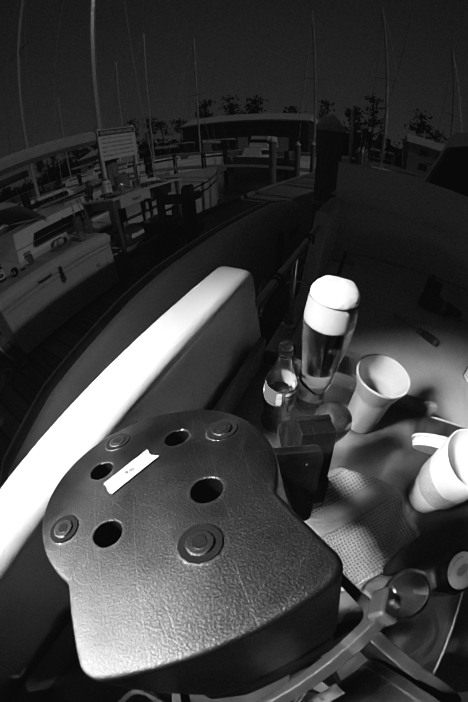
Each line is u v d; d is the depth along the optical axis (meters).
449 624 0.162
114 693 0.128
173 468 0.059
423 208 1.134
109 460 0.066
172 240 3.204
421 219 1.182
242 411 0.473
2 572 0.119
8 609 0.111
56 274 1.914
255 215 1.518
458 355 0.821
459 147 1.901
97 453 0.070
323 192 1.963
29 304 1.761
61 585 0.182
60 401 0.683
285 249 2.230
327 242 1.177
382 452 0.395
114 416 0.237
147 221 3.064
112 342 0.816
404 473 0.362
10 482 0.177
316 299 0.309
